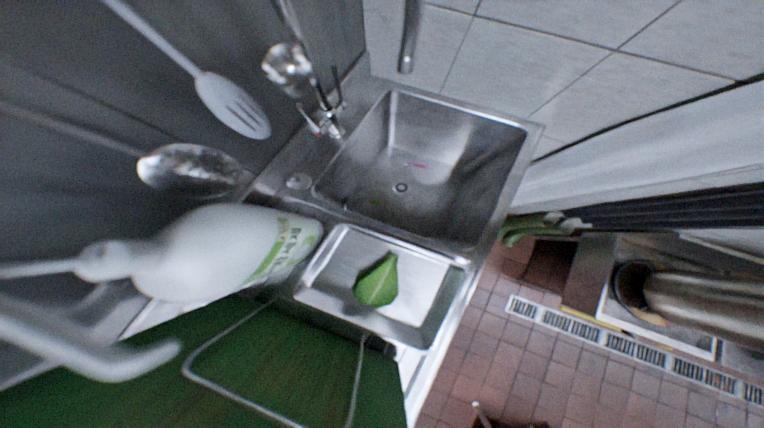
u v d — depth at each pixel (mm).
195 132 207
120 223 192
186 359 188
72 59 123
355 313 306
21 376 189
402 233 358
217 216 154
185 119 193
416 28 158
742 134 302
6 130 116
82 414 128
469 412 959
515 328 1062
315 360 244
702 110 284
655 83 289
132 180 182
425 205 664
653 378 1004
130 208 193
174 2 146
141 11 136
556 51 294
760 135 292
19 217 137
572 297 794
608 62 285
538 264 1156
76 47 122
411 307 326
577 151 452
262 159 315
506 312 1084
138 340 189
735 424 955
